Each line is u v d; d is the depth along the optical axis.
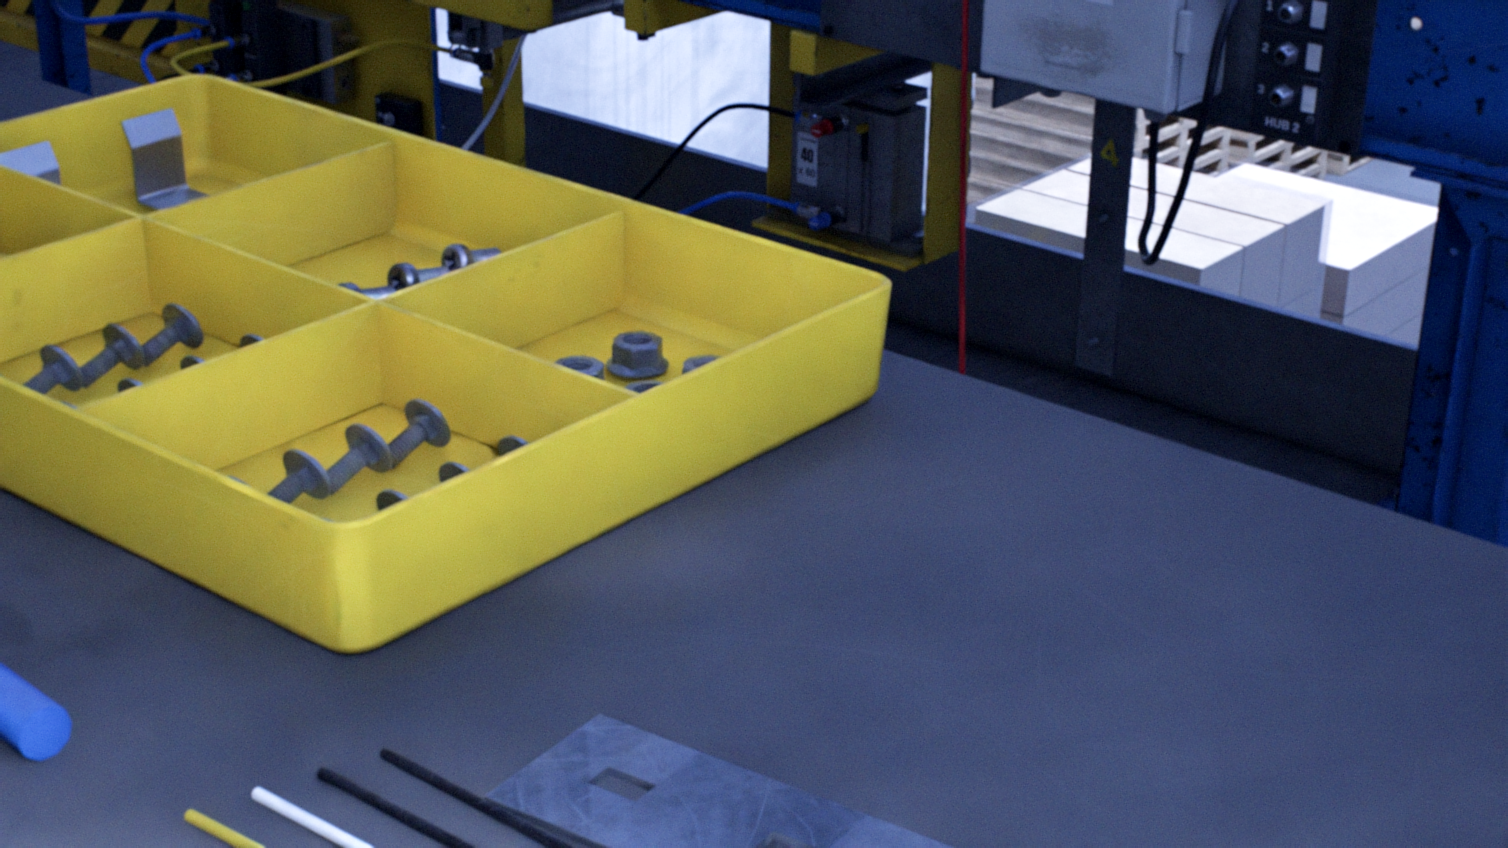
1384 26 1.665
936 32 1.862
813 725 0.500
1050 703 0.509
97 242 0.677
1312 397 2.659
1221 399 2.738
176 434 0.588
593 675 0.517
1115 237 2.101
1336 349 2.620
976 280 2.914
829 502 0.596
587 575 0.559
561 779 0.476
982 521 0.588
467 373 0.614
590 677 0.517
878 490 0.603
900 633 0.536
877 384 0.650
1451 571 0.567
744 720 0.501
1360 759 0.491
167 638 0.530
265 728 0.496
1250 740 0.497
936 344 2.946
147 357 0.657
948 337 2.968
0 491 0.596
